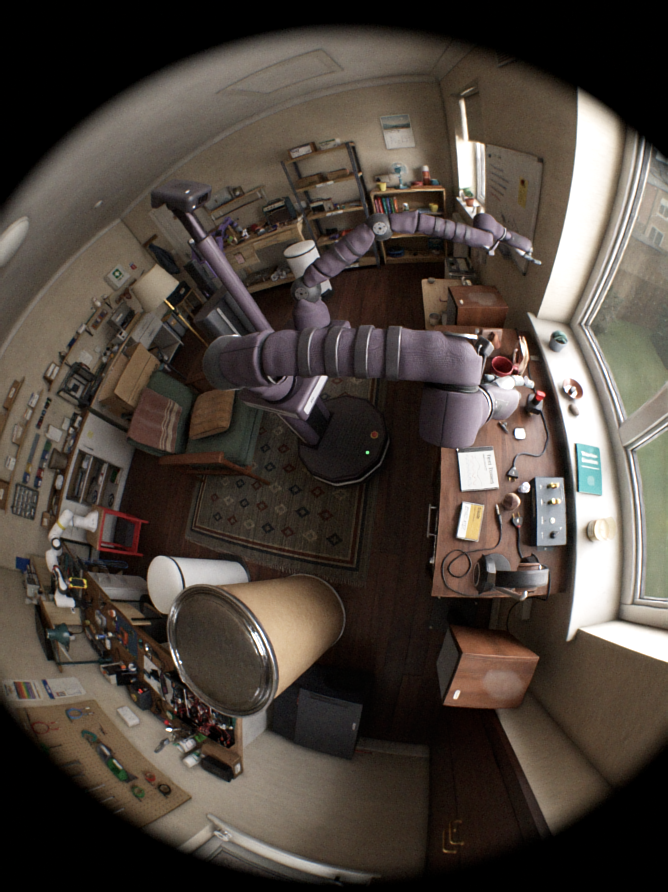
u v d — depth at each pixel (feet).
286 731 2.844
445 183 5.280
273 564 5.470
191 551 6.124
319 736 2.693
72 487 6.289
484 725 1.450
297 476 6.111
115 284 6.577
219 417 5.026
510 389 1.200
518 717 1.280
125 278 6.969
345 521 5.442
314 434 5.059
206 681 2.059
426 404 0.944
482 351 0.924
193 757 1.574
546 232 1.729
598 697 0.705
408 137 3.758
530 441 2.400
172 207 1.039
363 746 3.052
